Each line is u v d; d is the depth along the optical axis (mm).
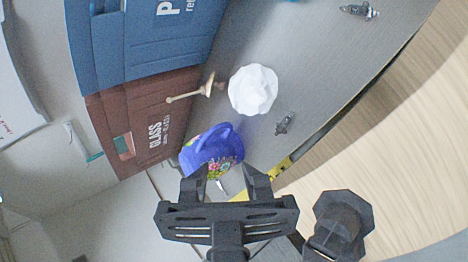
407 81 251
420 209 276
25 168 485
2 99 239
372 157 362
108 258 987
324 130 1178
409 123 272
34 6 186
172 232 176
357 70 187
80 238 956
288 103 285
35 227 755
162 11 224
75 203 1069
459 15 103
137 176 1458
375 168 362
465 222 160
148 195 1414
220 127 345
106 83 257
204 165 260
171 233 176
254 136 372
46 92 408
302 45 230
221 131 411
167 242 1267
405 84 256
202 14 275
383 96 303
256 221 174
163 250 1217
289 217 177
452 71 163
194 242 185
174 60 328
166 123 492
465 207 166
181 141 643
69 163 749
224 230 161
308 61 233
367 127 353
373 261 411
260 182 205
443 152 217
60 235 869
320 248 390
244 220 172
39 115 424
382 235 376
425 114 238
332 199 478
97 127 318
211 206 181
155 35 253
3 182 368
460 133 176
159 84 359
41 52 303
